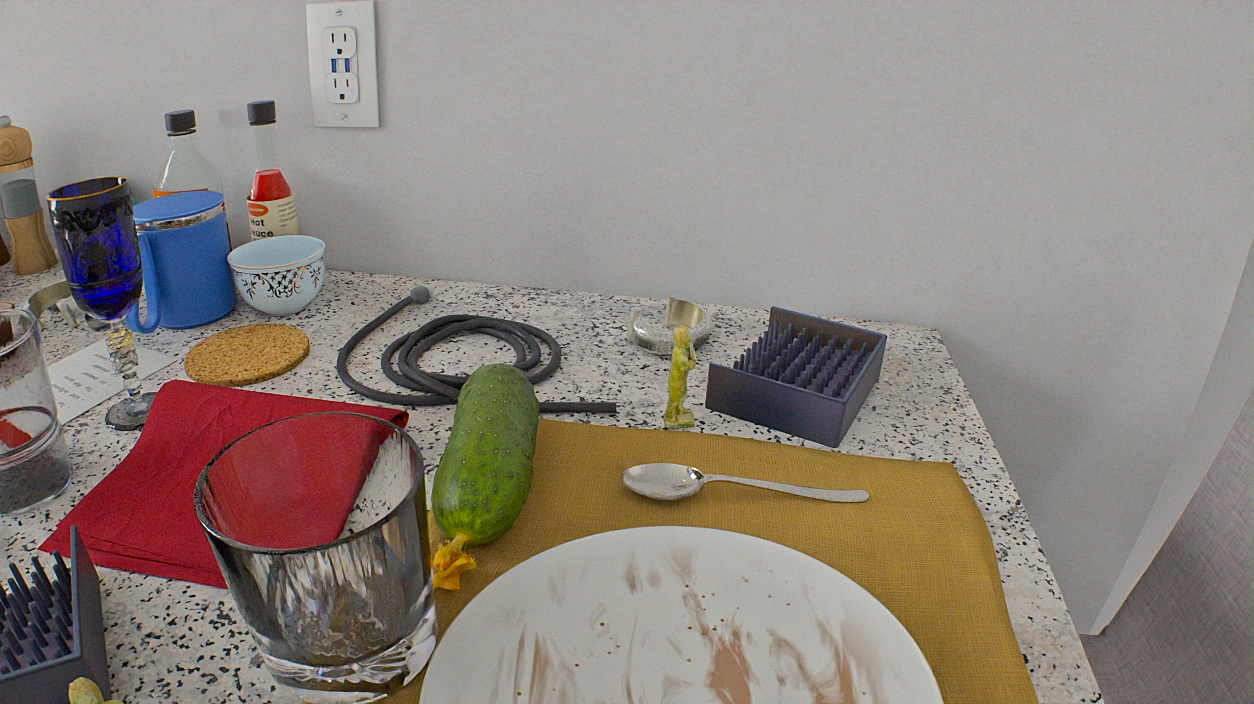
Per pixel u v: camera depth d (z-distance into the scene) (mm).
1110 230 570
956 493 405
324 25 602
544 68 597
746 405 475
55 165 717
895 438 465
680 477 407
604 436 452
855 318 646
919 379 540
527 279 682
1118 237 571
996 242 595
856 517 387
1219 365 614
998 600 325
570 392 506
